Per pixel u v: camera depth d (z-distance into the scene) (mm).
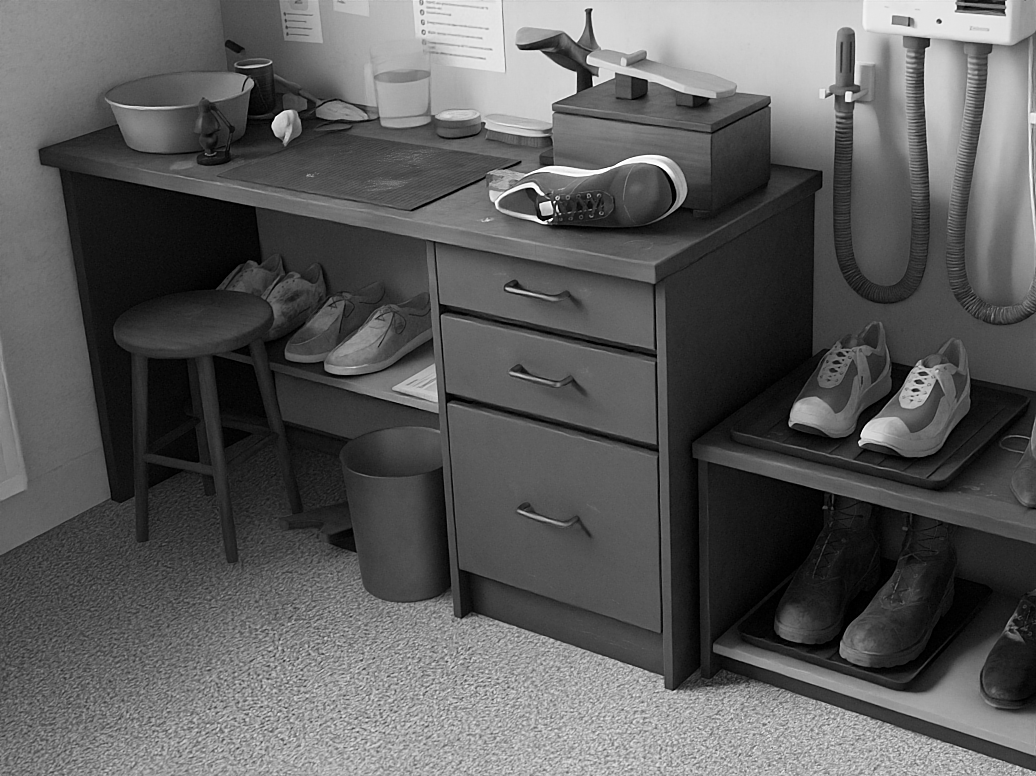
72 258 3542
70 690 3065
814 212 3040
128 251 3588
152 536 3568
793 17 2954
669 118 2794
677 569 2892
